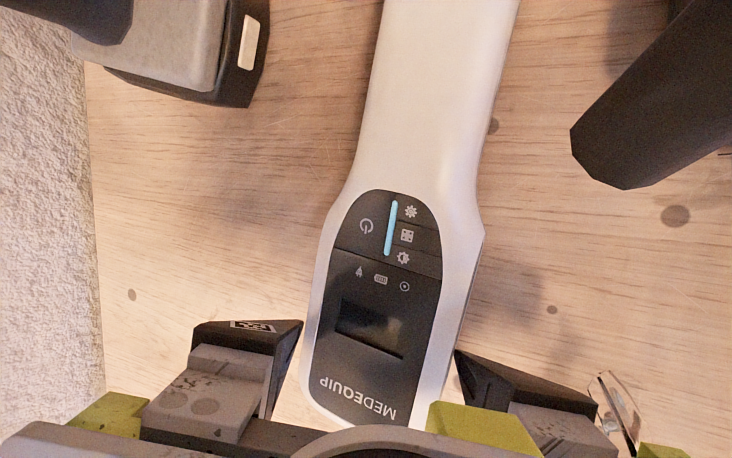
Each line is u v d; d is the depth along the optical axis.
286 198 0.217
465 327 0.182
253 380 0.098
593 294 0.156
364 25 0.182
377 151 0.126
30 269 0.289
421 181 0.121
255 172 0.224
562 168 0.154
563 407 0.104
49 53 0.282
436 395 0.136
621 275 0.151
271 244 0.227
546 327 0.166
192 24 0.167
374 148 0.126
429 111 0.117
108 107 0.275
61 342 0.317
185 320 0.272
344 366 0.148
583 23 0.144
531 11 0.151
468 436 0.075
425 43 0.115
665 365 0.148
